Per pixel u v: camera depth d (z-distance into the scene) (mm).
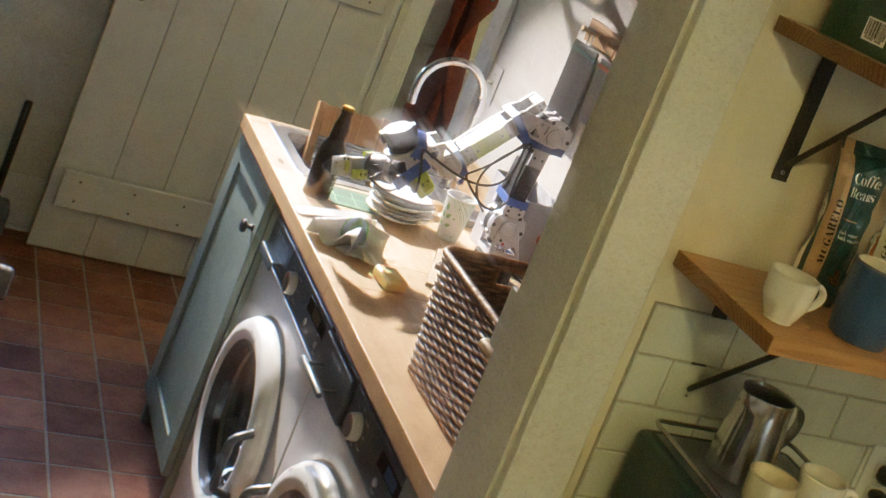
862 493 1923
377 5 4626
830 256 1660
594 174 1662
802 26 1590
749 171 1690
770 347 1469
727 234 1703
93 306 4171
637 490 1631
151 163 4482
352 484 2362
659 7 1647
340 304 2542
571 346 1625
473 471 1701
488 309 2132
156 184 4508
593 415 1669
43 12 4350
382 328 2507
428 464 2064
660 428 1645
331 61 4635
